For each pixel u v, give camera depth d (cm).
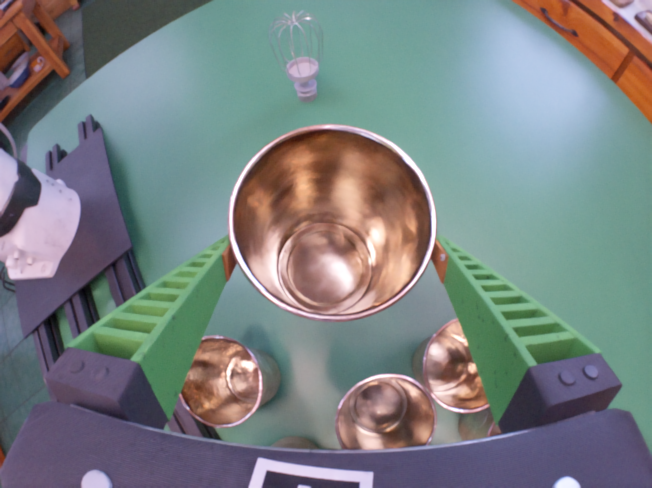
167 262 44.4
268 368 32.3
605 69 57.5
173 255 44.6
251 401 37.0
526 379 6.1
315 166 17.6
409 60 53.5
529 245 40.2
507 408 6.7
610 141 44.7
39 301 39.4
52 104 186.7
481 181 44.1
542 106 48.1
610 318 35.0
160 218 47.0
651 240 37.7
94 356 6.3
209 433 34.5
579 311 36.2
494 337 8.0
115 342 7.3
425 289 39.9
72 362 5.9
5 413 107.6
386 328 38.8
